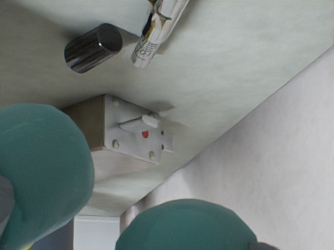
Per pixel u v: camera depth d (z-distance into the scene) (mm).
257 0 223
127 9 228
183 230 74
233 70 285
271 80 297
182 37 252
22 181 78
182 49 262
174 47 260
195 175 476
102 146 301
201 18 236
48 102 319
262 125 367
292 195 324
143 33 228
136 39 252
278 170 342
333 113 291
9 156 78
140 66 252
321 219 293
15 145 80
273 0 223
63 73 284
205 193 451
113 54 236
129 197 549
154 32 221
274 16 235
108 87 302
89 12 230
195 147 403
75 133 90
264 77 293
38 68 277
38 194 81
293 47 262
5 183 76
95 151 304
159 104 326
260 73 289
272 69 284
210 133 375
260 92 312
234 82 299
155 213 79
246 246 76
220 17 236
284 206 332
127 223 653
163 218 77
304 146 316
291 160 329
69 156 87
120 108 315
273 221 343
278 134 346
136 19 236
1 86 296
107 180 486
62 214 87
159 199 565
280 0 223
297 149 323
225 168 418
